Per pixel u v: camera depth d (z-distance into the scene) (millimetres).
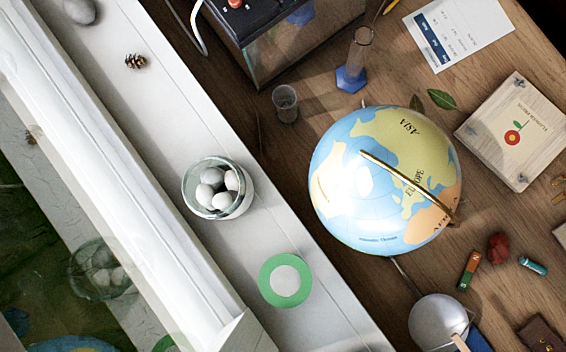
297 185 1057
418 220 751
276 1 739
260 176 858
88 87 861
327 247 1044
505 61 1064
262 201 855
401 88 1066
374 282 1035
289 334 835
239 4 733
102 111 836
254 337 741
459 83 1063
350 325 833
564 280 1022
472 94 1060
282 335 835
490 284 1027
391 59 1072
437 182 748
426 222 758
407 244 781
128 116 875
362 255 1040
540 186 1039
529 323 1000
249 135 1069
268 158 1064
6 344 269
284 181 1059
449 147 783
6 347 268
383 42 1076
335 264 1041
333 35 1063
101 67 884
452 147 798
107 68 883
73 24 892
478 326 1021
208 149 865
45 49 835
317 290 839
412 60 1071
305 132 1066
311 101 1071
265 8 739
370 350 830
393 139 755
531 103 1022
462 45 1069
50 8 896
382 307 1030
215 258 849
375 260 1039
